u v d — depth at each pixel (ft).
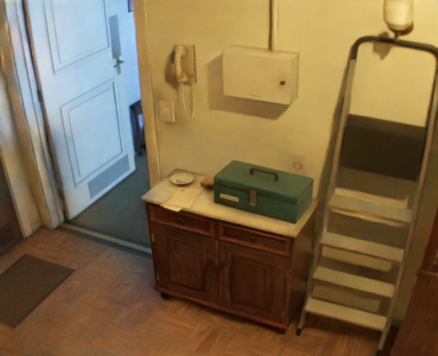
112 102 12.941
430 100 7.018
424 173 7.242
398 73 7.023
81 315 9.941
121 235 12.131
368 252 8.071
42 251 11.658
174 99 8.897
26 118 10.753
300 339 9.298
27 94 10.562
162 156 9.686
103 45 12.044
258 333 9.470
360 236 8.743
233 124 8.660
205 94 8.582
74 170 12.272
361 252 8.092
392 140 7.292
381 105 7.386
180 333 9.524
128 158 14.187
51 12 10.292
